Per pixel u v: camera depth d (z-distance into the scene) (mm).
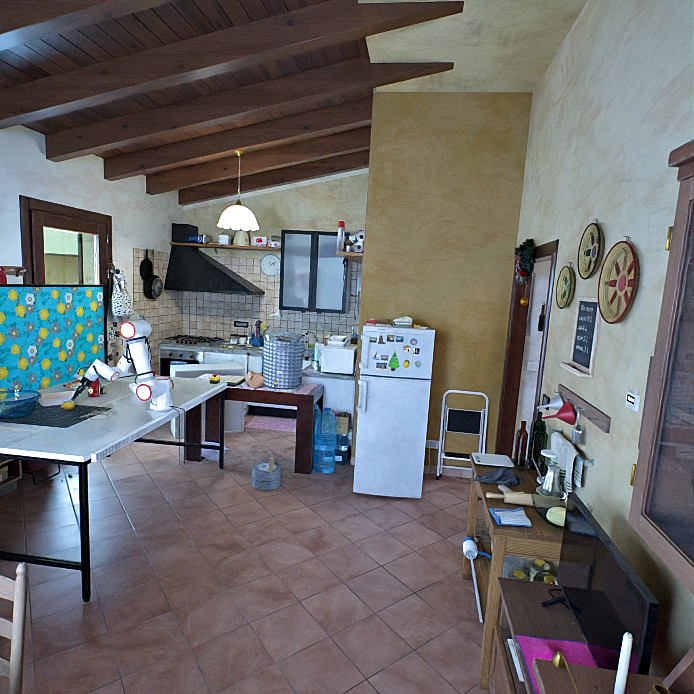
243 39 2911
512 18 2850
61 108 3192
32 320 3424
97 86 3087
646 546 1566
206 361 5915
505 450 4175
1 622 1356
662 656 1426
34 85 3149
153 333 5862
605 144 2202
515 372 4069
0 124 3278
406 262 4218
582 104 2583
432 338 3651
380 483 3832
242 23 2892
